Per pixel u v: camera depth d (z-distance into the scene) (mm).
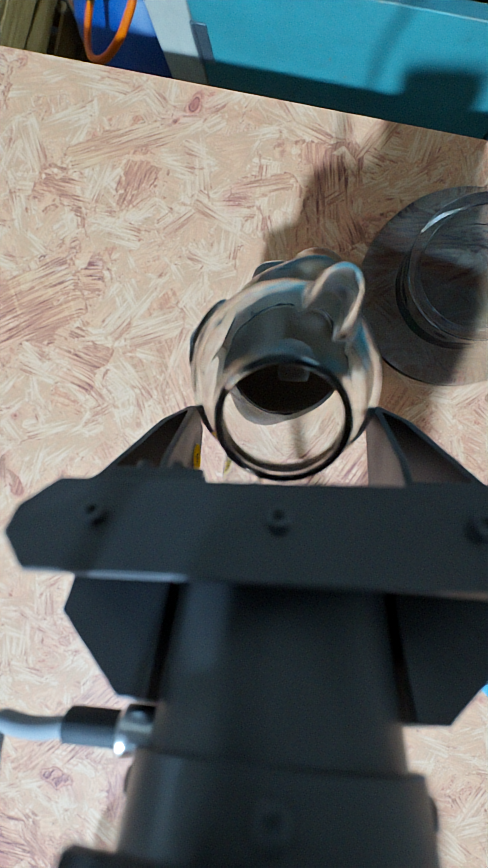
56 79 327
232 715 66
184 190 317
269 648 72
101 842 371
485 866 318
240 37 432
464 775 316
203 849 55
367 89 445
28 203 338
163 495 77
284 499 74
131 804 67
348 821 56
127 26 517
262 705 66
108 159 325
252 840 54
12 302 346
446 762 317
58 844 378
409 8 349
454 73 394
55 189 333
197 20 429
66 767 371
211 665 73
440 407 300
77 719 91
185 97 312
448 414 299
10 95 334
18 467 357
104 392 339
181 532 71
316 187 302
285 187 306
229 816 56
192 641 79
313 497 74
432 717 76
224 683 70
